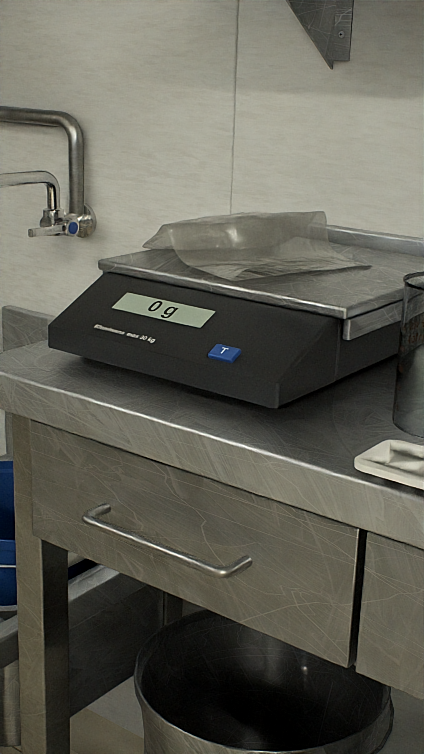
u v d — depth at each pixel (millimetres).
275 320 934
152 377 985
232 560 881
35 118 1516
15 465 1053
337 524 806
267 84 1295
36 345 1075
